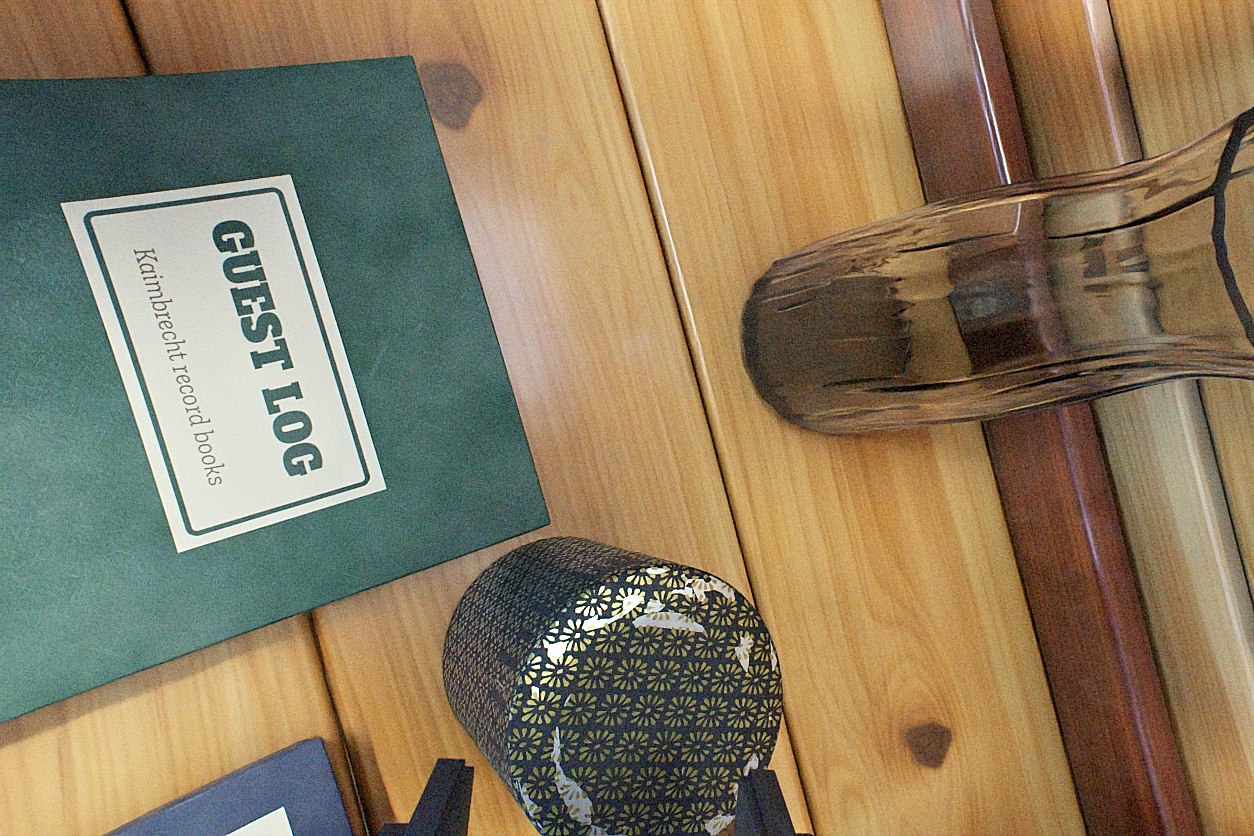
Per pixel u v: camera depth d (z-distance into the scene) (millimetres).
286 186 280
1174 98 325
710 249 366
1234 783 376
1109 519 384
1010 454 409
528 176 335
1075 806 429
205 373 267
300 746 276
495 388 303
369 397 286
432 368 295
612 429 341
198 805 264
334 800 279
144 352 261
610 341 344
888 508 395
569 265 339
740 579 360
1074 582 395
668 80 364
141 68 285
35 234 253
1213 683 372
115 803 268
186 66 289
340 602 296
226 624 265
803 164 389
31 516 248
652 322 352
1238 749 370
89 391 255
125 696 270
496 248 327
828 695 374
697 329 361
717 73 374
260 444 271
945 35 382
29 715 262
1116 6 336
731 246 370
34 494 248
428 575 309
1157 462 368
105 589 253
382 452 286
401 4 320
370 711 298
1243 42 301
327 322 282
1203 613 367
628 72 356
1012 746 415
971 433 419
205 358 267
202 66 291
